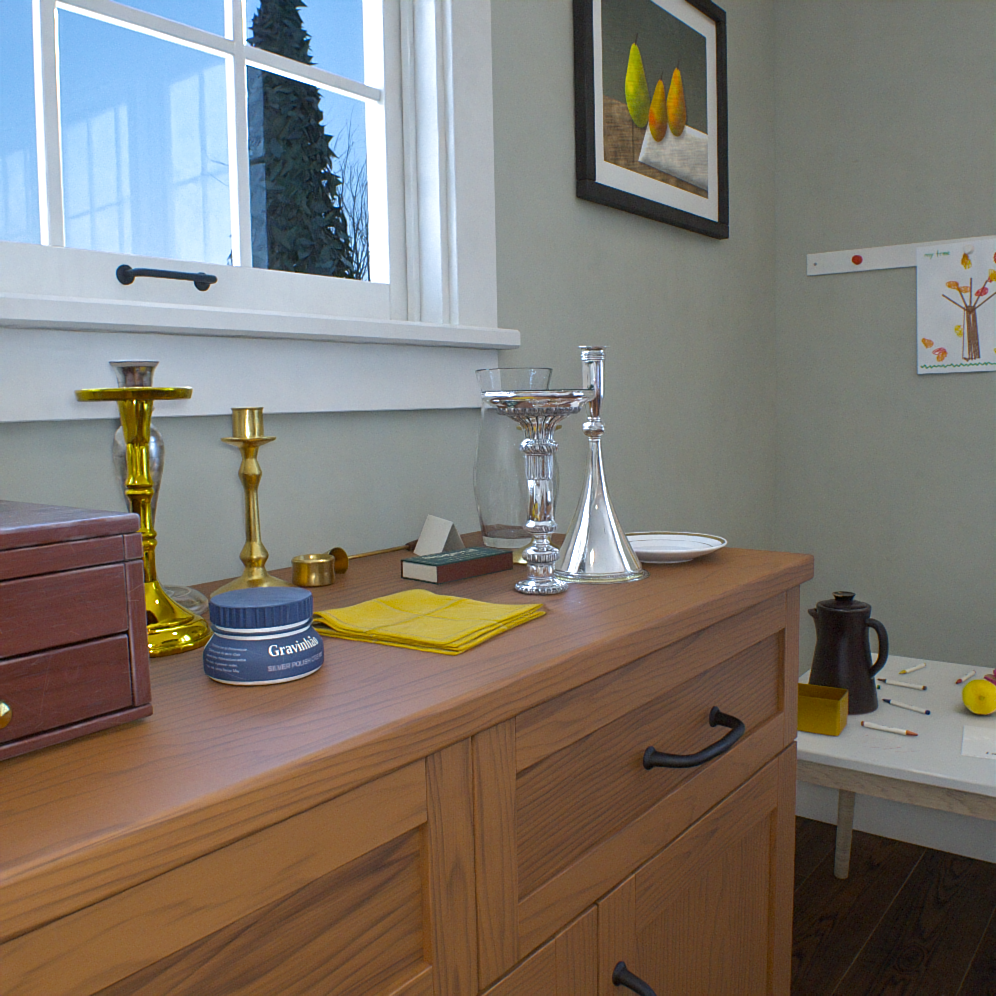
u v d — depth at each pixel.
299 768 0.482
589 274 1.587
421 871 0.590
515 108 1.407
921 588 2.088
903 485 2.094
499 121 1.378
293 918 0.509
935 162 1.987
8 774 0.466
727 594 0.893
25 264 0.898
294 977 0.511
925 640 2.092
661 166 1.746
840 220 2.126
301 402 1.085
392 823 0.558
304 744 0.506
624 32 1.624
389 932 0.570
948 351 2.003
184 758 0.487
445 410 1.311
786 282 2.219
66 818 0.414
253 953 0.488
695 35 1.837
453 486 1.331
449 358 1.287
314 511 1.130
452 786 0.600
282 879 0.492
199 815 0.434
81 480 0.895
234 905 0.468
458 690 0.598
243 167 1.104
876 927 1.792
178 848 0.426
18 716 0.479
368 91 1.257
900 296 2.060
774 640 1.050
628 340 1.698
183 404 0.962
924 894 1.906
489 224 1.342
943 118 1.968
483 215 1.330
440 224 1.285
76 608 0.503
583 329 1.579
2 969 0.374
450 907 0.604
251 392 1.029
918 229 2.023
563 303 1.529
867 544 2.156
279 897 0.491
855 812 2.211
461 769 0.607
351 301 1.241
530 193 1.446
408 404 1.227
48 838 0.394
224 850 0.462
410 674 0.636
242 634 0.613
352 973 0.546
